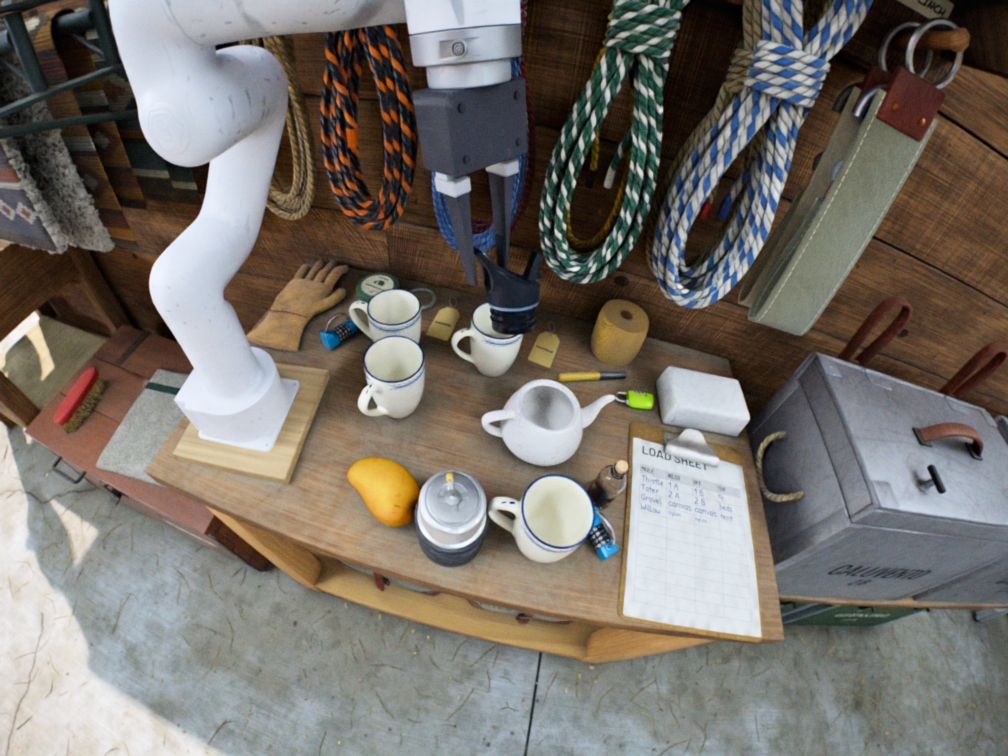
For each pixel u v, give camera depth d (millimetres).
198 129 233
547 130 574
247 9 182
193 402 465
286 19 193
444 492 417
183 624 918
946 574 536
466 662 1007
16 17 228
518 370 706
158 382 970
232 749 742
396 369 621
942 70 293
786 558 539
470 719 905
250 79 268
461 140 247
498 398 659
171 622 912
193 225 385
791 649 1072
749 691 983
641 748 878
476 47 205
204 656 878
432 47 207
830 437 512
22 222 396
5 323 731
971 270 510
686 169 425
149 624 889
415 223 753
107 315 1086
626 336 684
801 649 1070
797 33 271
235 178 382
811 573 577
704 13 407
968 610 1132
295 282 757
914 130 299
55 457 1135
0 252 669
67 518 1010
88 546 976
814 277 446
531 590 463
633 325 693
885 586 603
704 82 469
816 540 486
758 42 301
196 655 873
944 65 288
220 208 402
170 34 186
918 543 451
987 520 384
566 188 451
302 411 569
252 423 496
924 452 462
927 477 429
